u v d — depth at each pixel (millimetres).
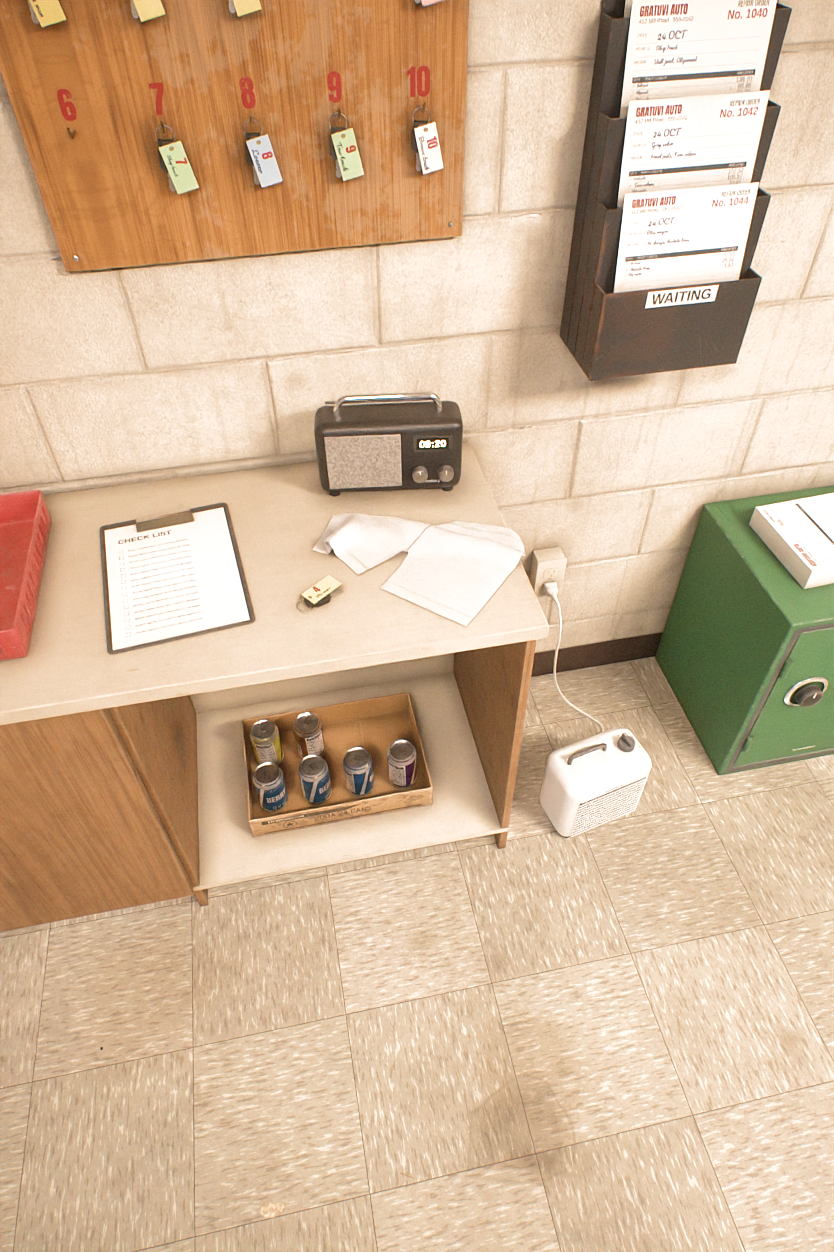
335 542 1348
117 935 1727
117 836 1465
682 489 1813
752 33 1135
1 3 978
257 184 1177
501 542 1378
